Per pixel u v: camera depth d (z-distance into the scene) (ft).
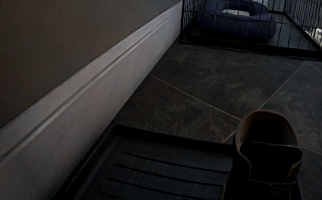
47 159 0.819
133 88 1.845
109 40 1.465
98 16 1.293
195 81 2.151
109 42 1.468
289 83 2.257
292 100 1.945
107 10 1.390
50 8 0.882
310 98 1.989
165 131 1.450
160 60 2.524
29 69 0.786
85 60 1.205
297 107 1.839
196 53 2.823
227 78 2.267
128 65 1.695
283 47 2.977
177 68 2.378
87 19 1.183
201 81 2.162
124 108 1.632
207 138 1.425
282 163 0.597
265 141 0.914
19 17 0.713
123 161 1.139
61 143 0.927
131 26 1.802
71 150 1.007
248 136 0.897
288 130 0.810
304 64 2.773
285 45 3.293
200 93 1.956
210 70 2.407
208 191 1.015
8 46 0.671
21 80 0.743
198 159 1.227
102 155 1.137
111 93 1.450
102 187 0.947
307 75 2.467
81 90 1.127
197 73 2.313
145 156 1.191
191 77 2.220
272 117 0.866
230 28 3.084
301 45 3.362
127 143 1.280
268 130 0.890
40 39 0.841
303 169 1.180
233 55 2.871
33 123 0.772
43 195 0.776
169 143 1.302
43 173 0.785
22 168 0.673
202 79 2.202
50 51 0.911
